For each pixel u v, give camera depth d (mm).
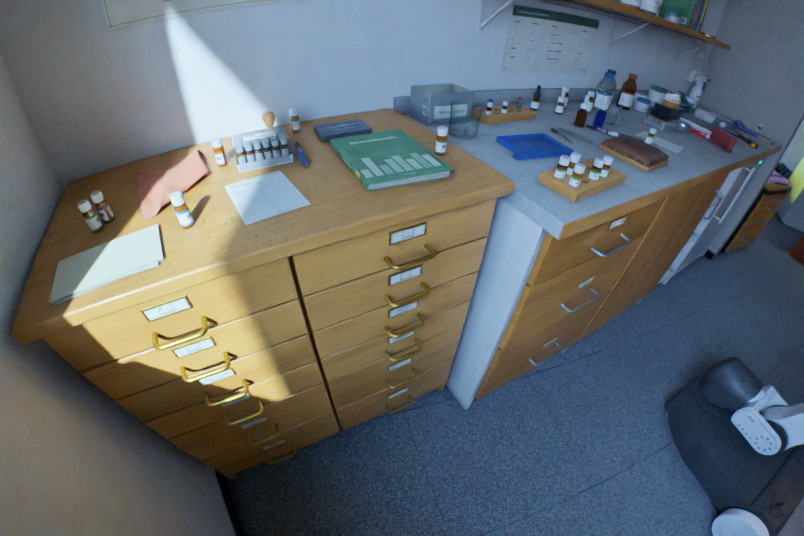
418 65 880
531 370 1360
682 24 1025
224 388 635
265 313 561
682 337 1486
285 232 494
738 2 1202
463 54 915
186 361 539
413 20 782
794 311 1623
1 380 296
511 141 825
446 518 946
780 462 838
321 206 546
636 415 1199
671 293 1712
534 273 709
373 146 685
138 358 481
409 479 1039
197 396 611
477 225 681
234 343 570
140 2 481
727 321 1563
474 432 1167
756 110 1398
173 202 459
